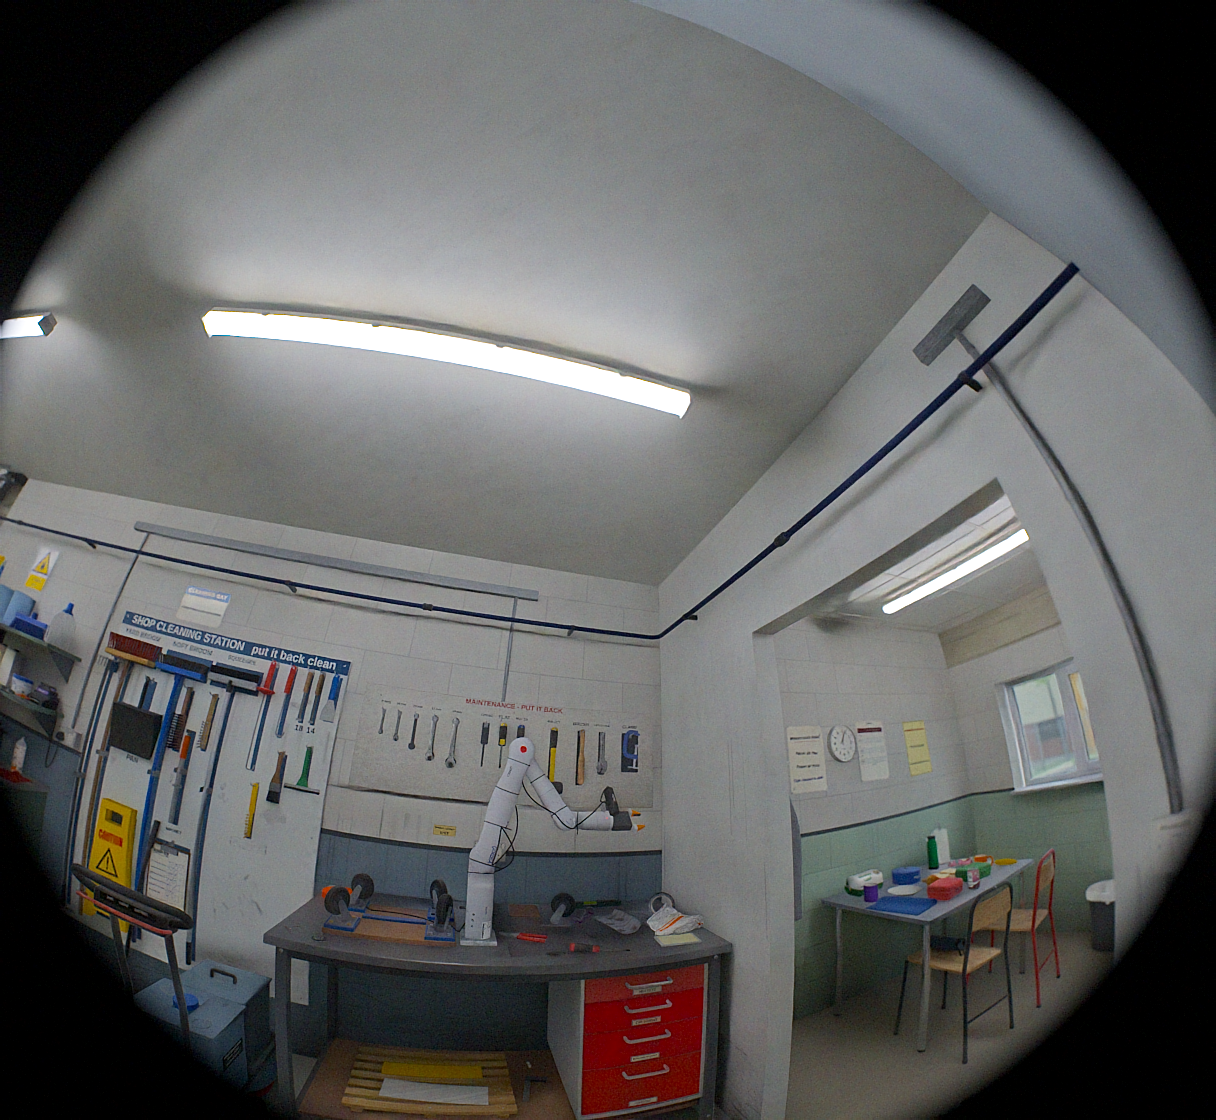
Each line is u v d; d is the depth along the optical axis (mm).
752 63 490
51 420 1102
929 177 615
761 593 1519
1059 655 2117
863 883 1799
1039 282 554
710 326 1074
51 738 1003
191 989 641
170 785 1245
